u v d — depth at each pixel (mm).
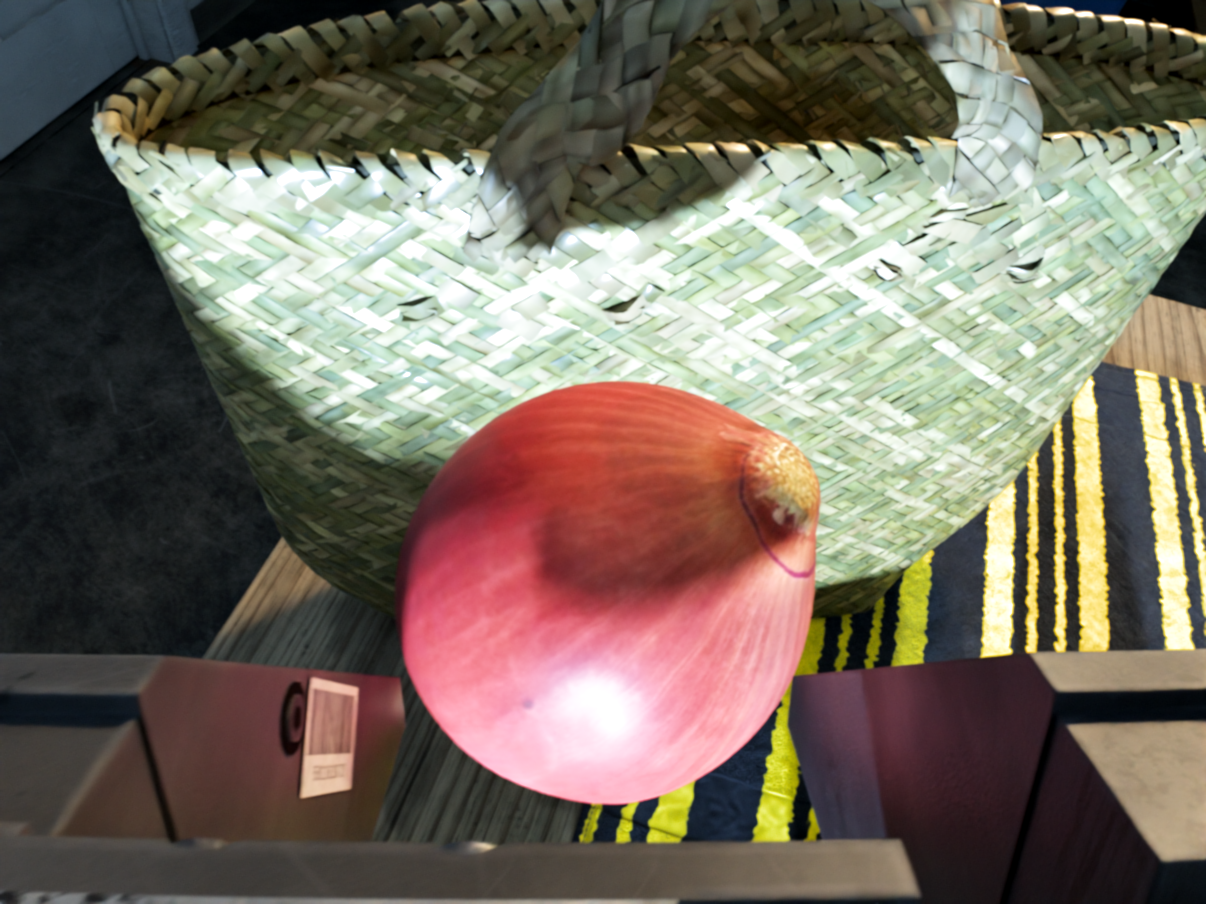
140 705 66
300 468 355
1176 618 528
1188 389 648
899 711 100
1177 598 536
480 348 294
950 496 434
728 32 312
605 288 277
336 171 236
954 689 85
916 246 281
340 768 118
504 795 447
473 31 295
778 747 468
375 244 258
